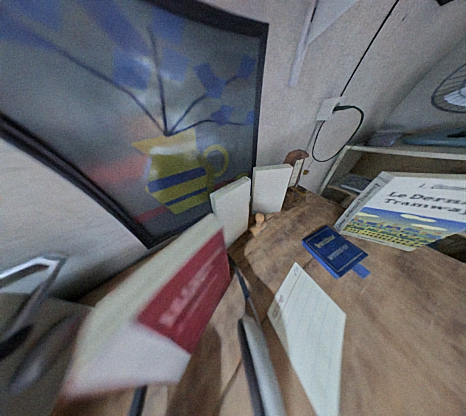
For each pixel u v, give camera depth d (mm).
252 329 178
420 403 197
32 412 190
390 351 217
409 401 197
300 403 186
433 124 816
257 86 268
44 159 167
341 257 283
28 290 245
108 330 91
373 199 269
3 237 200
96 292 282
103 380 95
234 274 272
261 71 255
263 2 224
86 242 247
